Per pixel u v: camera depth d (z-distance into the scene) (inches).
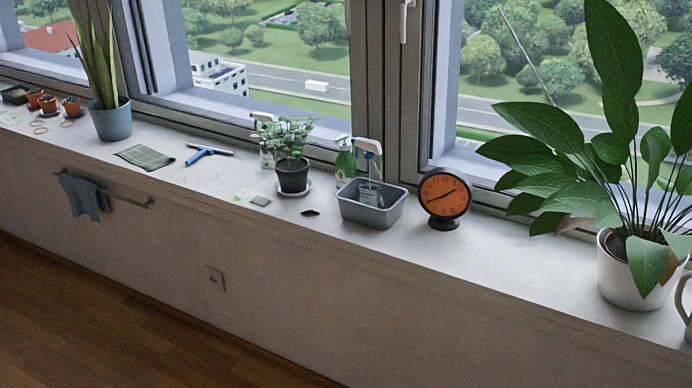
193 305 100.87
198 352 97.55
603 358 63.78
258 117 87.00
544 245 72.69
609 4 55.60
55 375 94.39
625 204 63.47
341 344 85.24
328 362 88.59
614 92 57.32
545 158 61.76
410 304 74.90
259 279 88.51
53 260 119.26
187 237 93.29
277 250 83.57
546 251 71.69
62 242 115.09
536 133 57.90
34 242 121.21
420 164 81.57
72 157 98.79
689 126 57.37
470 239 74.15
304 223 78.16
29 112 111.43
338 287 80.39
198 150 95.69
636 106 59.92
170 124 103.82
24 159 108.80
